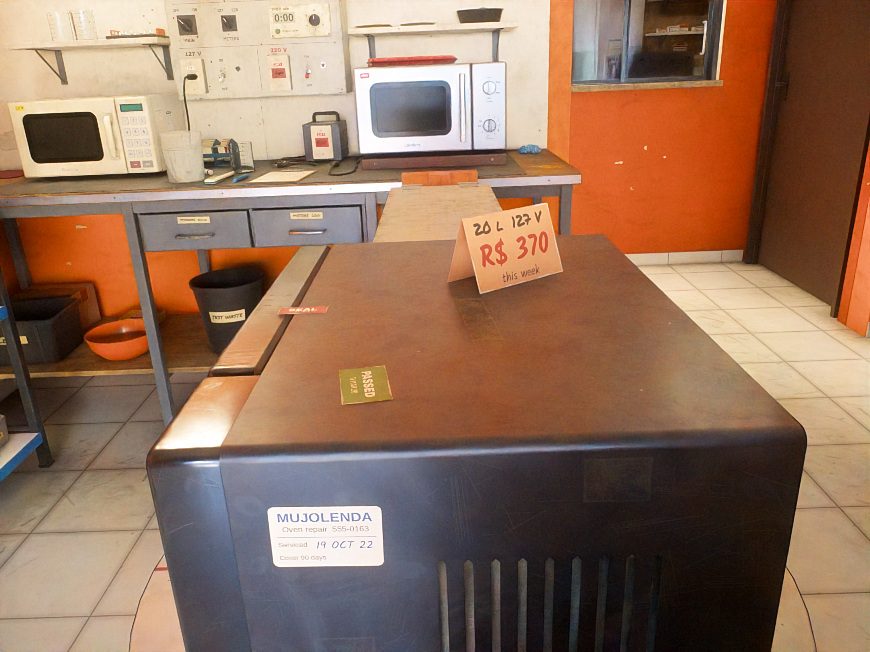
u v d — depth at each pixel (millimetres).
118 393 2734
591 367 432
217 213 2120
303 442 359
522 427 364
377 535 370
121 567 1753
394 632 394
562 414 376
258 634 395
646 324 499
